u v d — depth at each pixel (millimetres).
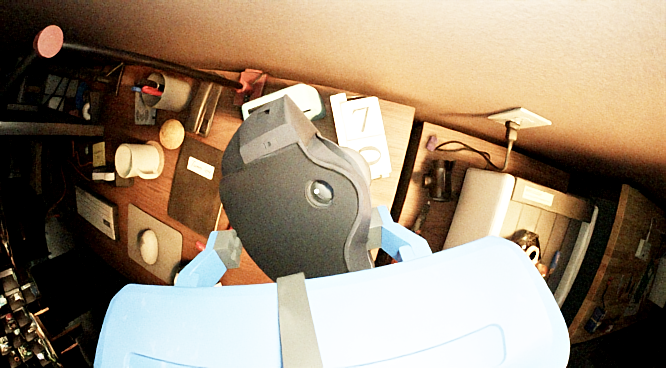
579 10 71
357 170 113
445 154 572
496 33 153
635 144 145
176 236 564
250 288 91
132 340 67
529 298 58
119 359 57
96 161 601
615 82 98
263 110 130
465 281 76
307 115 416
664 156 94
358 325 72
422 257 92
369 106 383
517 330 52
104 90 577
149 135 563
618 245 276
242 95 500
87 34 307
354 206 110
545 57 144
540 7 95
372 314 75
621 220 275
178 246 565
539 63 158
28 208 1820
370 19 209
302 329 68
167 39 361
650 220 235
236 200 138
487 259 81
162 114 552
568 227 372
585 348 631
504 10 120
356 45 283
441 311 69
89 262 1042
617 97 111
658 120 72
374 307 77
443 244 586
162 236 573
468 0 130
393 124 473
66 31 268
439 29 186
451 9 150
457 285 76
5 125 147
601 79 111
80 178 640
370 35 245
